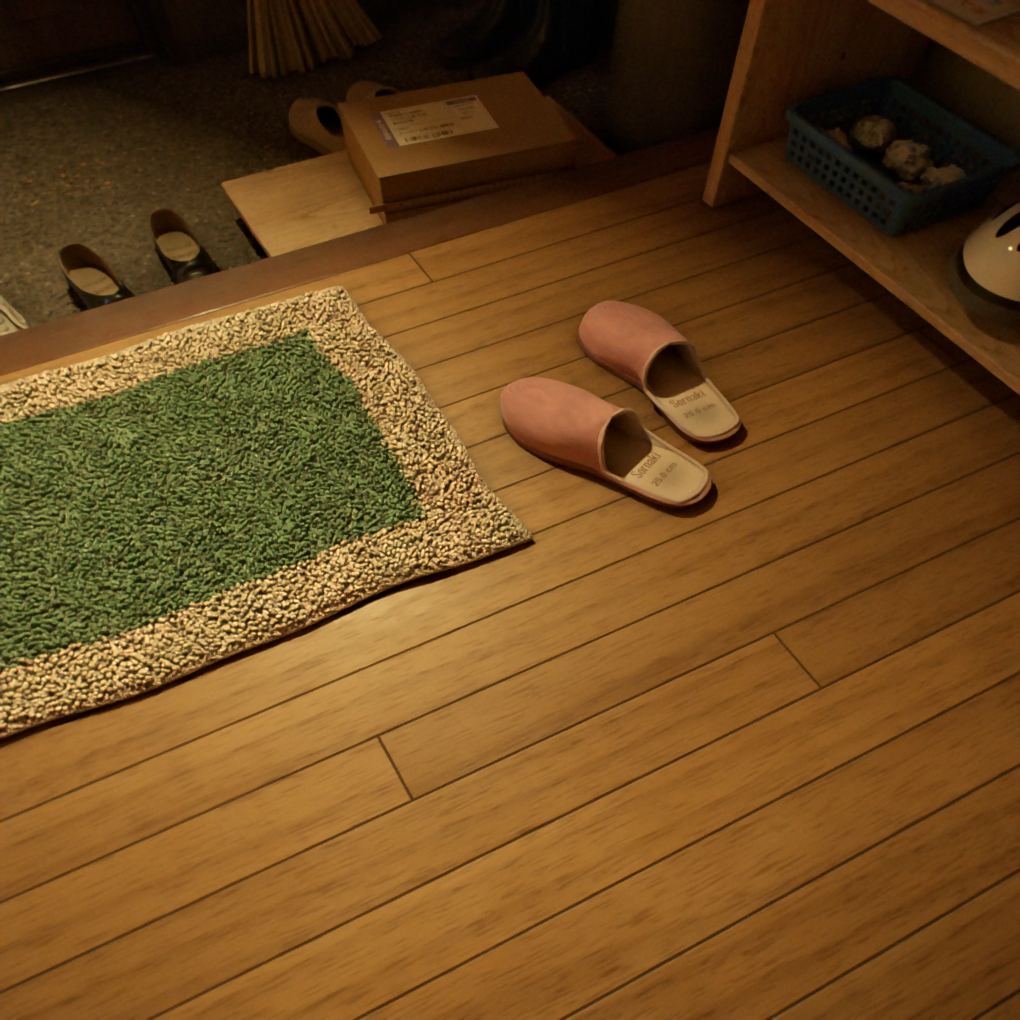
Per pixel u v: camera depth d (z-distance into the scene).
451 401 1.094
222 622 0.908
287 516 0.981
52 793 0.819
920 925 0.757
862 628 0.918
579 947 0.746
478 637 0.911
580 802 0.815
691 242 1.267
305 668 0.890
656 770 0.832
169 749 0.843
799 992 0.728
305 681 0.882
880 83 1.195
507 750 0.843
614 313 1.111
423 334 1.160
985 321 1.040
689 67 1.365
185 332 1.141
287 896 0.769
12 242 1.528
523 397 1.029
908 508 1.004
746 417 1.080
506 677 0.885
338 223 1.424
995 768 0.834
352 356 1.121
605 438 1.044
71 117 1.743
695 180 1.350
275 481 1.017
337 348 1.131
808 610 0.929
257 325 1.148
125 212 1.575
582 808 0.812
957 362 1.134
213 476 1.014
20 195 1.602
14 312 1.395
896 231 1.116
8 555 0.959
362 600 0.931
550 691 0.877
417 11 1.983
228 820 0.805
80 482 1.016
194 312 1.183
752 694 0.876
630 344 1.072
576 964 0.739
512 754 0.841
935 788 0.823
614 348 1.087
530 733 0.853
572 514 0.998
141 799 0.816
